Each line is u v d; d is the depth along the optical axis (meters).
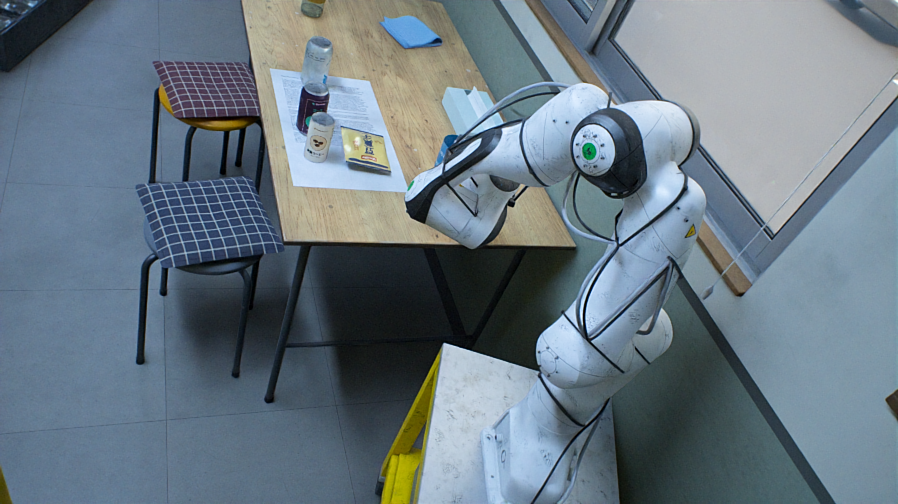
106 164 2.312
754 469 1.164
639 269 0.940
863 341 0.992
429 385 1.459
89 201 2.175
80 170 2.255
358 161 1.540
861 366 0.994
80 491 1.565
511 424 1.219
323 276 2.273
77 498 1.553
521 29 1.895
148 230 1.601
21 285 1.887
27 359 1.744
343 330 2.140
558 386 1.020
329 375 2.006
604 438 1.374
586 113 0.965
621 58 1.624
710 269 1.259
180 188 1.670
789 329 1.105
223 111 1.956
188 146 1.968
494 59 2.038
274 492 1.709
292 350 2.025
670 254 0.921
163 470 1.659
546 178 1.057
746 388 1.181
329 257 2.343
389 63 1.952
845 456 1.015
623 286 0.961
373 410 1.970
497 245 1.535
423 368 2.136
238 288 2.123
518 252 1.712
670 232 0.904
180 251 1.538
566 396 1.118
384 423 1.951
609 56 1.666
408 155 1.663
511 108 1.941
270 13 1.933
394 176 1.585
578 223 1.639
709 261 1.261
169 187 1.662
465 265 2.205
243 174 2.498
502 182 1.194
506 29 1.973
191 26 3.080
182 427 1.750
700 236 1.270
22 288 1.881
